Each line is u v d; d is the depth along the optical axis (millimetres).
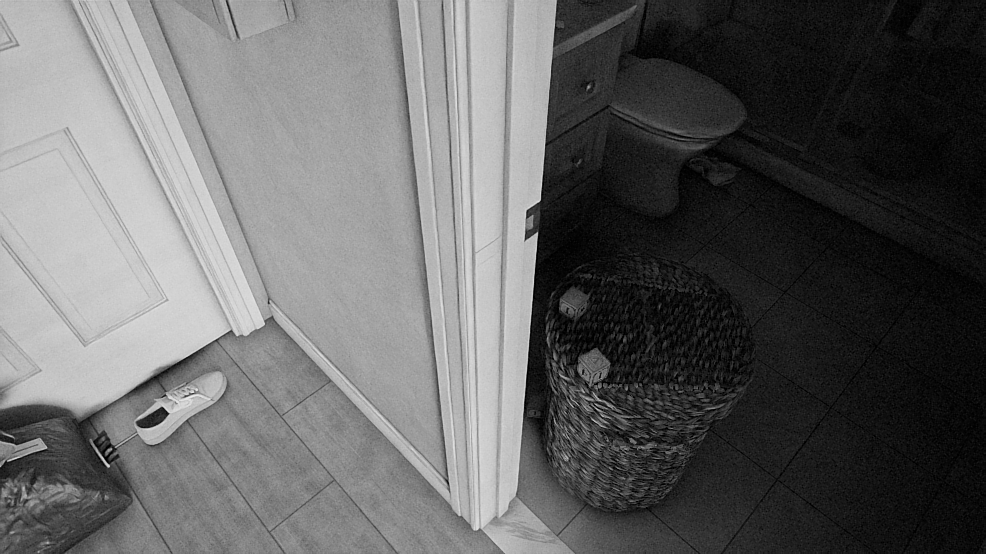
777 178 2434
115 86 1306
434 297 961
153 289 1683
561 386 1266
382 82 774
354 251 1165
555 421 1451
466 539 1536
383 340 1322
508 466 1393
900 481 1641
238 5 781
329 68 856
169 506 1587
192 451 1687
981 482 1640
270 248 1605
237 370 1860
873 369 1874
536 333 1957
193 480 1633
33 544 1423
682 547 1526
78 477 1454
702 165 2479
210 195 1604
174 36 1267
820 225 2292
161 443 1702
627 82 2103
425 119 715
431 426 1399
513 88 680
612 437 1298
